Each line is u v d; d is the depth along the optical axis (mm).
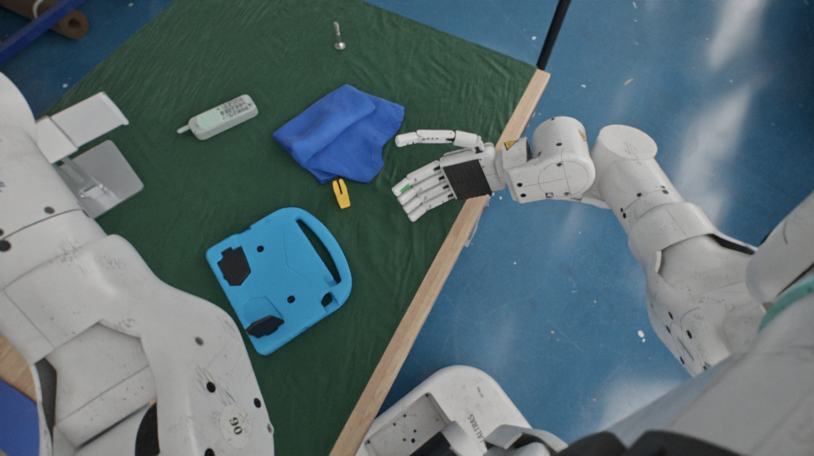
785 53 2147
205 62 949
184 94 907
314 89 920
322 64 952
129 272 310
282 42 980
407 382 1433
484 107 906
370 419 640
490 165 627
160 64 944
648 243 487
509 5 2269
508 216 1715
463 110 901
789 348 96
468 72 949
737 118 1957
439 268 746
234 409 296
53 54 2058
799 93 2031
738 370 103
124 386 286
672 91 2022
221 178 818
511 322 1528
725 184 1799
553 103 1978
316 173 816
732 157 1861
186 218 780
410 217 692
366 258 751
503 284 1590
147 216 780
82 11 2193
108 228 768
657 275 454
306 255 732
